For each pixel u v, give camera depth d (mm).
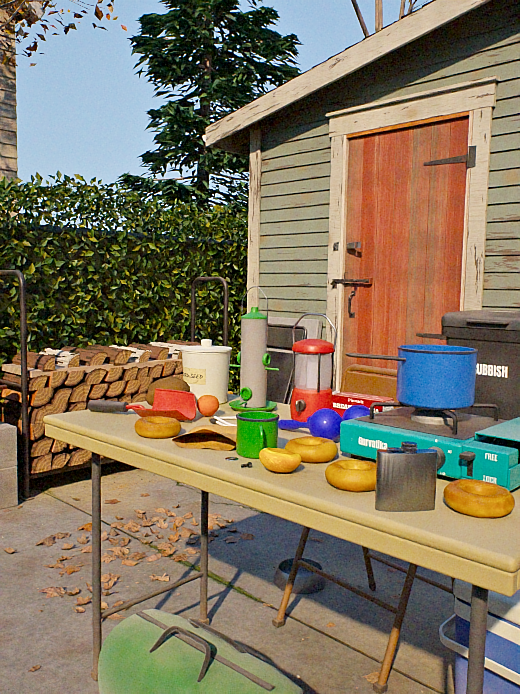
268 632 1950
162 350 3638
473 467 1062
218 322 4711
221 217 4538
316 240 4146
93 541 1660
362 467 1097
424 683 1711
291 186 4275
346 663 1796
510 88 3208
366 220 3859
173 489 3301
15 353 3631
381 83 3739
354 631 1965
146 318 4210
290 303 4339
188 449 1300
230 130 4378
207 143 4553
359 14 10439
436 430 1169
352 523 968
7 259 3461
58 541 2607
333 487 1069
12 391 3244
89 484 3356
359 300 3927
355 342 3965
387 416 1290
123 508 3006
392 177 3715
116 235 4012
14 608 2064
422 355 1192
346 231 3968
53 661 1779
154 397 1634
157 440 1370
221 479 1161
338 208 3975
